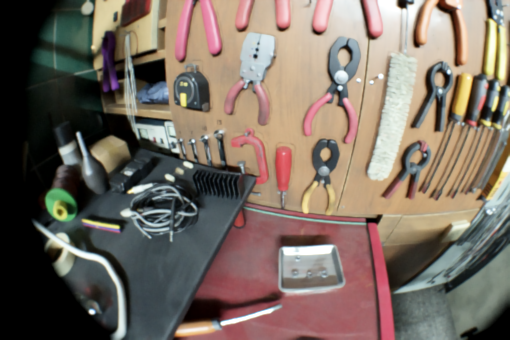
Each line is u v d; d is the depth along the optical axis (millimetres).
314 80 261
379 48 224
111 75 299
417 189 305
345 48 234
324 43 236
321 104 260
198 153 360
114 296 57
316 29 219
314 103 264
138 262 115
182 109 322
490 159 230
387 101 244
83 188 174
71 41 203
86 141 357
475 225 311
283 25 222
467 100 217
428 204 317
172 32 258
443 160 270
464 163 262
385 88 246
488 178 245
